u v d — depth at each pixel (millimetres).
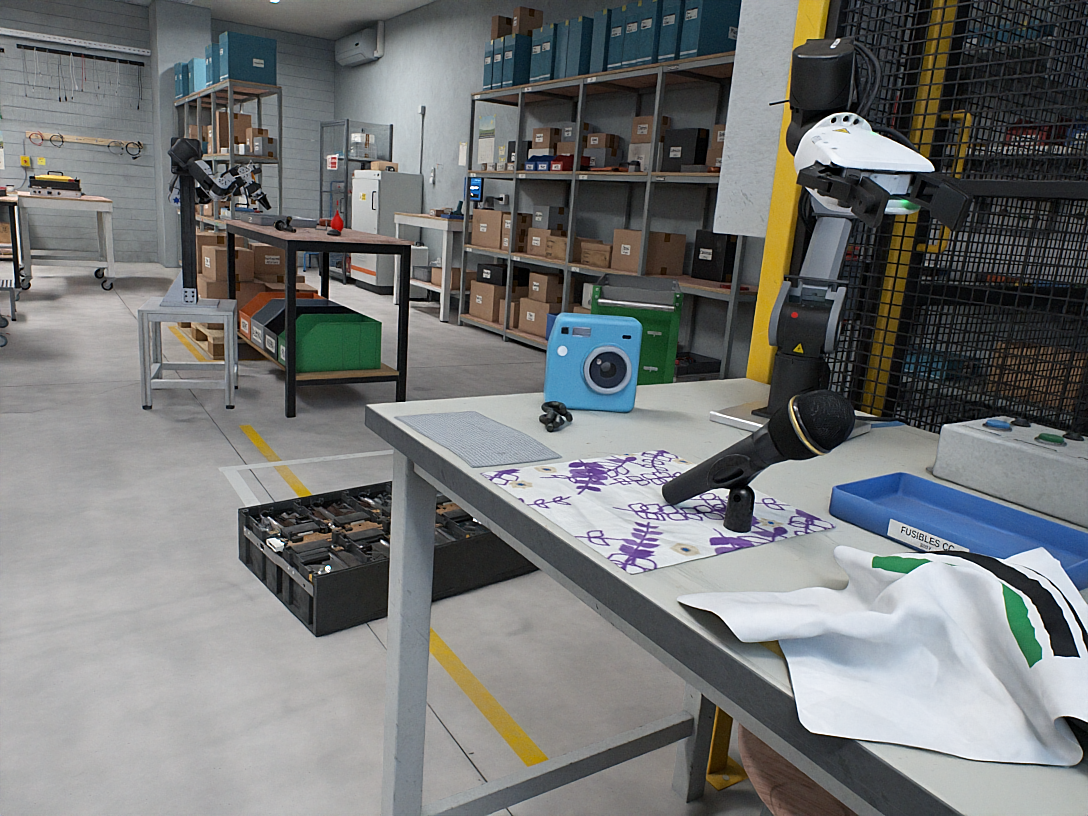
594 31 5128
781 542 678
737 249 4188
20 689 1664
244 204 7584
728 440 980
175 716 1618
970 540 640
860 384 1542
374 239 3789
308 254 11090
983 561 496
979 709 439
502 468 811
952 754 417
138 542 2371
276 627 1973
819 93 796
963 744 422
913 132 1434
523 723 1681
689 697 1460
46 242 9419
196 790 1426
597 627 2092
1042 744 419
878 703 440
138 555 2290
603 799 1482
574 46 5334
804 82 798
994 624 459
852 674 477
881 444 1018
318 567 2004
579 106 5277
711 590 580
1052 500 791
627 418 1048
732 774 1569
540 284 6051
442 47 7981
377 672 1820
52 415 3525
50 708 1612
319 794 1439
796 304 1034
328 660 1852
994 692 437
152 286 7899
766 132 1345
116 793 1405
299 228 4265
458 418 978
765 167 1351
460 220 6865
